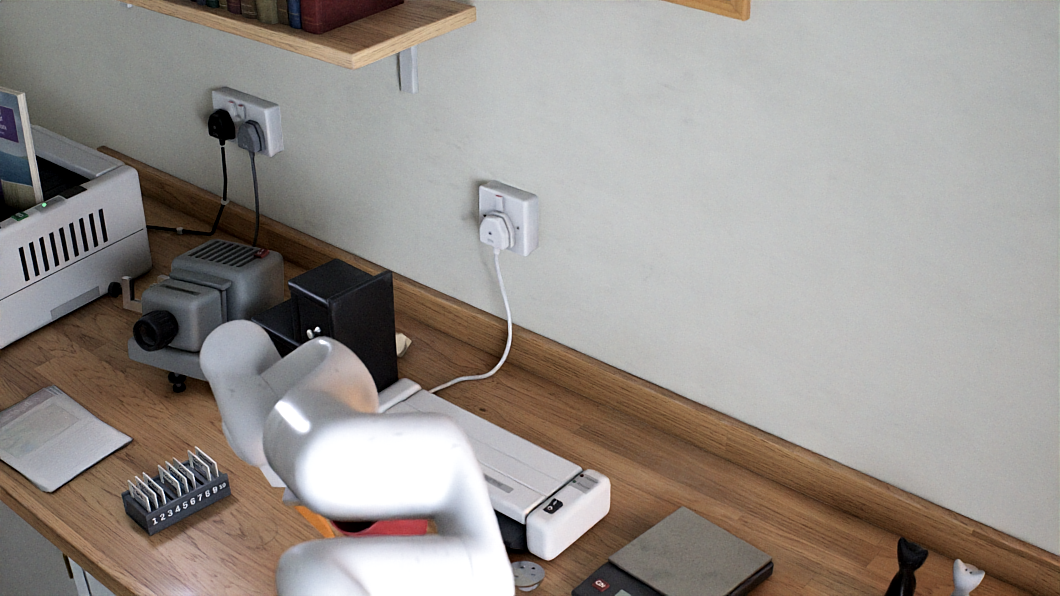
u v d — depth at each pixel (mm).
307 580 910
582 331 1925
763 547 1659
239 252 2035
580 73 1732
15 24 2669
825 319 1635
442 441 1040
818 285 1621
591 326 1909
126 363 2035
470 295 2053
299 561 928
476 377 1987
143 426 1894
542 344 1962
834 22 1457
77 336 2103
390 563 951
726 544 1619
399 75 1957
